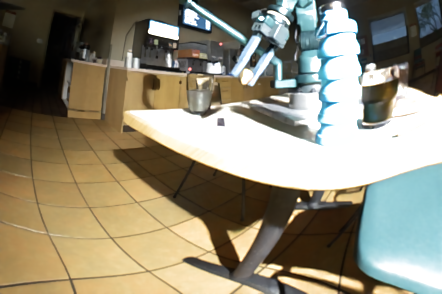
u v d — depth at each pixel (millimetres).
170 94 2783
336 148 167
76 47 3894
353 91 192
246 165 197
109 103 2691
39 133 1482
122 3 3475
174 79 2898
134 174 1178
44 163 951
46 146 1256
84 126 2163
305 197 651
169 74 2840
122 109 2312
